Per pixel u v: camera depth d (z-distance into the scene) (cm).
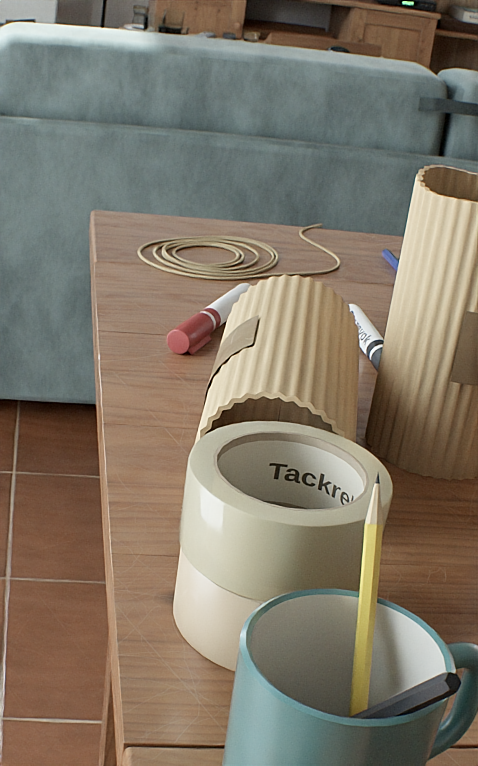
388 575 66.8
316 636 48.9
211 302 99.2
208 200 214.9
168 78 209.4
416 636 47.0
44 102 209.3
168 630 60.1
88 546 199.3
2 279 218.4
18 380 228.8
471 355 72.8
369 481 57.5
